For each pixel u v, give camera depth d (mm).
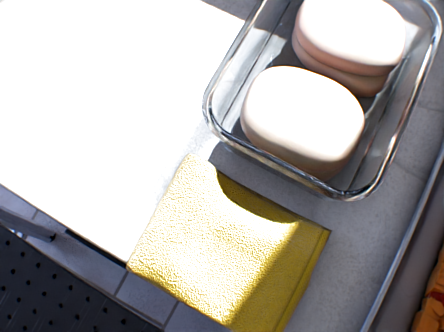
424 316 420
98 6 522
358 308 446
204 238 441
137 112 492
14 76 503
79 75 502
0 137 487
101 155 482
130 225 465
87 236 463
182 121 489
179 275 428
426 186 450
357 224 465
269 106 428
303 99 427
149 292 1338
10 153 482
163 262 427
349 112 426
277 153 430
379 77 468
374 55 441
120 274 1350
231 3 521
